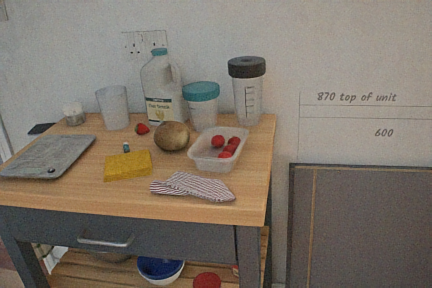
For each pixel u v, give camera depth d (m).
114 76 1.146
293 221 1.188
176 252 0.785
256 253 0.747
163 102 1.004
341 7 0.932
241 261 0.766
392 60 0.969
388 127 1.059
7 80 1.229
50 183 0.810
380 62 0.978
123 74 1.137
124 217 0.765
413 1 0.890
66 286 1.027
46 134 1.059
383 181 1.088
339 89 1.034
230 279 1.022
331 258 1.204
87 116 1.165
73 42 1.117
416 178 1.065
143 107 1.179
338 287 1.235
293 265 1.241
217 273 1.045
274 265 1.399
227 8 0.987
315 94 1.055
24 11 1.097
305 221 1.179
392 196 1.097
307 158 1.156
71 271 1.080
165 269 1.040
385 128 1.062
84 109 1.225
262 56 1.032
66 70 1.168
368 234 1.151
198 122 1.060
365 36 0.954
